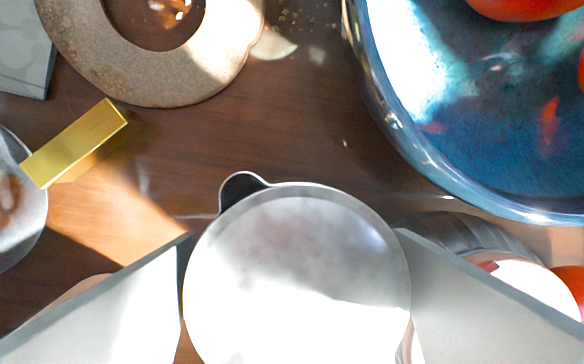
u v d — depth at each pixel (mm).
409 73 141
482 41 150
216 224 87
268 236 85
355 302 86
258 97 164
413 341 111
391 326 93
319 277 84
